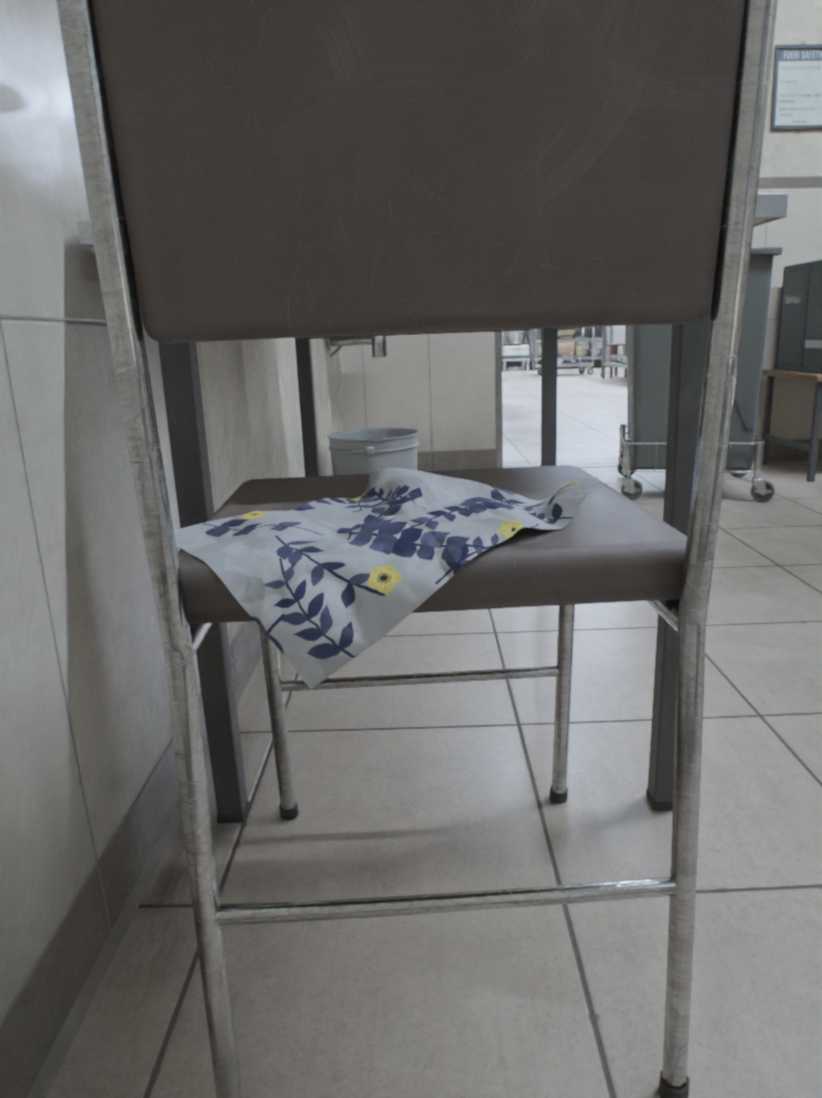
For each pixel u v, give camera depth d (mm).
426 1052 665
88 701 778
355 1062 658
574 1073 639
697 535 510
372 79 392
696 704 544
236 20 377
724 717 1227
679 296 446
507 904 569
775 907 816
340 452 2466
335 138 402
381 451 2422
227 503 751
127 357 444
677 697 552
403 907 567
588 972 744
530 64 392
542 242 430
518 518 574
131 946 798
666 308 450
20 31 670
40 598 688
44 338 710
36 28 700
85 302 801
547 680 1387
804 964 739
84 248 801
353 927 816
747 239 435
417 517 582
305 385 1793
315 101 394
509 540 572
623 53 392
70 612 746
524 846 937
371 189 414
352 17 379
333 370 3106
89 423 804
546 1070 643
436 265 432
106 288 429
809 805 989
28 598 667
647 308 449
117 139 399
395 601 522
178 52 381
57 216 740
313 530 604
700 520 506
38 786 670
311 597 520
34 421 687
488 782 1077
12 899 618
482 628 1646
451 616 1724
